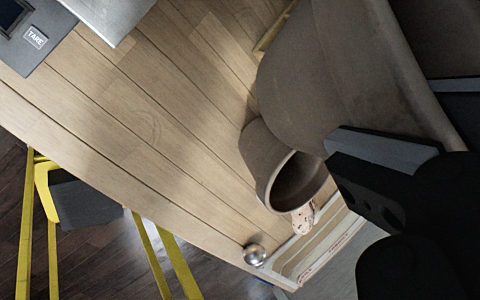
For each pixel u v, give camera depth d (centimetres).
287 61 9.5
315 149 9.0
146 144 32.4
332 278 109.4
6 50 27.1
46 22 25.9
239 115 32.6
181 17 29.3
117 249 151.2
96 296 162.5
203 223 36.6
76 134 31.5
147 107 31.3
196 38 30.0
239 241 38.7
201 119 32.2
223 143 33.4
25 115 30.6
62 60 29.5
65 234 145.2
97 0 24.4
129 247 151.5
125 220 145.6
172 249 56.4
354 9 5.1
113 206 103.9
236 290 178.8
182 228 36.4
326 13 6.1
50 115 30.8
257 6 29.6
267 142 27.2
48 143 31.5
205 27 29.8
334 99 6.6
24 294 52.2
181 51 30.2
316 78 7.5
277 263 41.0
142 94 30.9
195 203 35.4
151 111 31.5
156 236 151.0
